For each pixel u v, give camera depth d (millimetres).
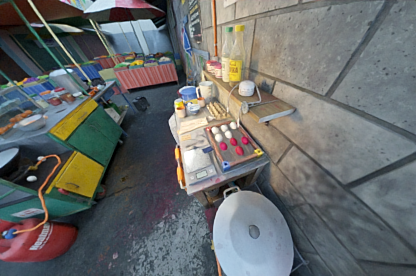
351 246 311
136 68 3200
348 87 235
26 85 2707
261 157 609
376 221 243
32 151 850
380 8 161
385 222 230
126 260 830
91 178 1062
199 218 1035
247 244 356
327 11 226
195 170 541
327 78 267
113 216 1063
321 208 383
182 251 868
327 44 246
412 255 189
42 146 859
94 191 1066
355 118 238
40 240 688
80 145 1049
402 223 200
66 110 1067
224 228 397
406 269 200
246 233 376
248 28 468
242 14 475
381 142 209
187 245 895
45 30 3546
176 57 5380
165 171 1424
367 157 235
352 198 283
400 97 172
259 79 502
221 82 594
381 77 186
